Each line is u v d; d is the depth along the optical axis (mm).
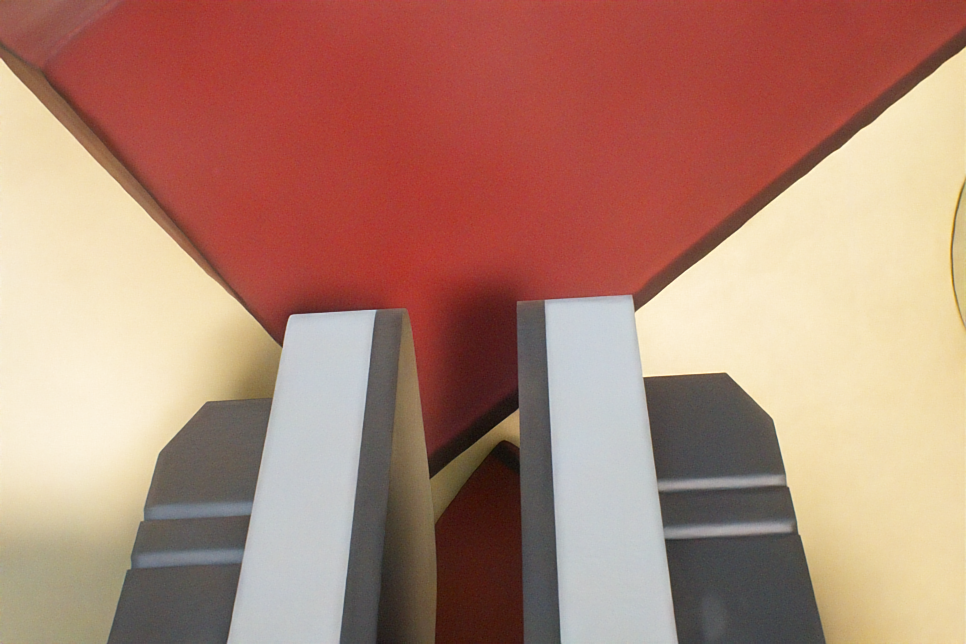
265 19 141
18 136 187
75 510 199
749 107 156
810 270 222
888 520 235
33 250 191
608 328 101
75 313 194
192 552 93
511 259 152
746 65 155
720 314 219
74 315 194
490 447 214
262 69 141
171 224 155
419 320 151
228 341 200
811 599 86
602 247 155
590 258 155
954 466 236
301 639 81
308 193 145
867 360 228
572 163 152
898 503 235
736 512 92
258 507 89
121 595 90
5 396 194
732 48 154
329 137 144
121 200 192
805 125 158
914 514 236
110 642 87
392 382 98
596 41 150
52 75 137
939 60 161
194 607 89
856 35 157
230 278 145
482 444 213
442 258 150
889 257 225
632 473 89
